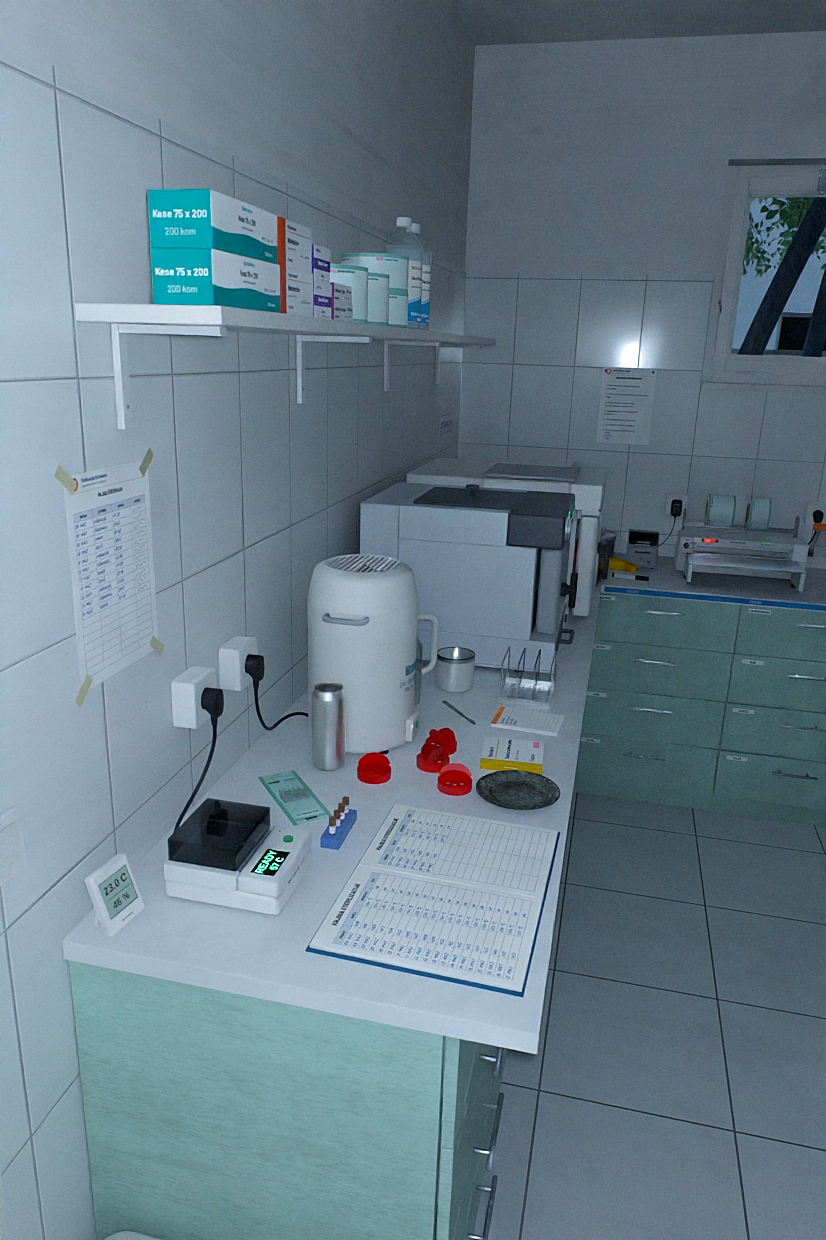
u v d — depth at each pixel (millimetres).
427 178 2838
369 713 1773
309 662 1819
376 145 2283
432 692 2154
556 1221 1812
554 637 2281
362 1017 1140
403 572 1755
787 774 3261
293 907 1314
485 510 2194
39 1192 1237
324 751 1718
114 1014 1255
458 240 3405
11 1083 1149
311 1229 1286
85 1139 1344
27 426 1052
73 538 1158
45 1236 1263
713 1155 1974
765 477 3543
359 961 1200
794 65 3137
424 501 2252
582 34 3198
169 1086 1270
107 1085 1299
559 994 2454
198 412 1467
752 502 3403
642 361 3527
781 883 3008
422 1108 1173
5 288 992
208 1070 1243
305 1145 1241
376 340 2437
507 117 3396
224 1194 1307
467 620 2273
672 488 3639
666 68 3229
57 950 1221
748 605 3115
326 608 1727
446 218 3164
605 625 3294
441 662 2142
